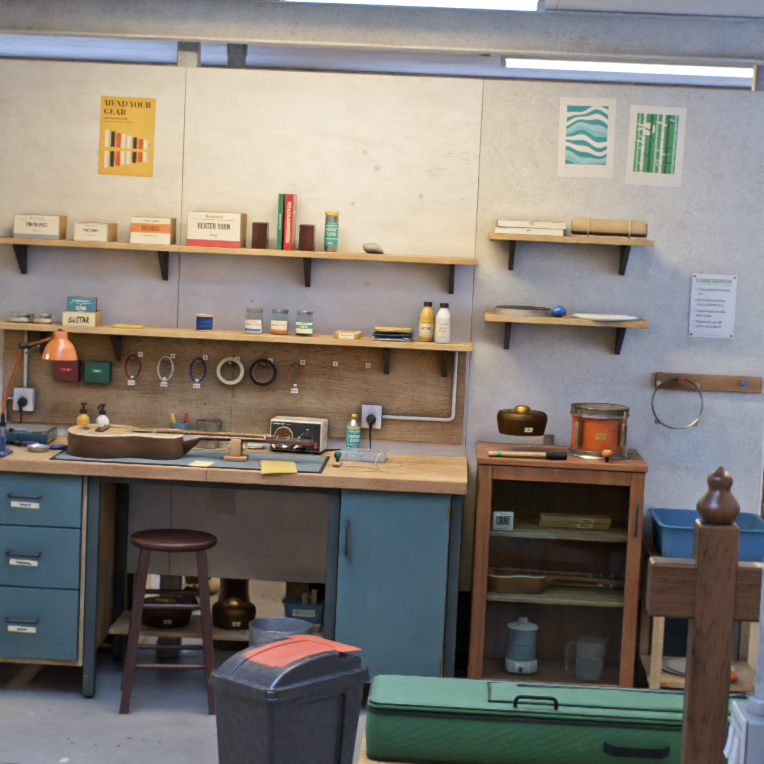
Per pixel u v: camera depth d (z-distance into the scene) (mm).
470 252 6860
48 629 6424
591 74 9603
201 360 6888
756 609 2429
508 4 6022
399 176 6845
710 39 6621
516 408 6654
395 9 6664
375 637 6371
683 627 7086
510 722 4431
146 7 6707
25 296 6956
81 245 6736
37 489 6377
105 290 6940
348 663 5289
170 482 6384
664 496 6914
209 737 6074
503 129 6810
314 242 6778
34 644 6431
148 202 6900
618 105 6782
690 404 6876
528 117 6802
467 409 6918
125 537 6967
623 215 6820
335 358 6903
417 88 6811
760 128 6765
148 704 6434
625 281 6843
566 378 6888
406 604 6354
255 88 6839
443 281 6875
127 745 5946
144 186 6894
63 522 6384
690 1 6158
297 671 5131
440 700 4480
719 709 2441
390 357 6892
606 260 6839
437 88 6807
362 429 6924
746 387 6838
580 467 6470
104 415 6893
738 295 6828
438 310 6887
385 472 6423
